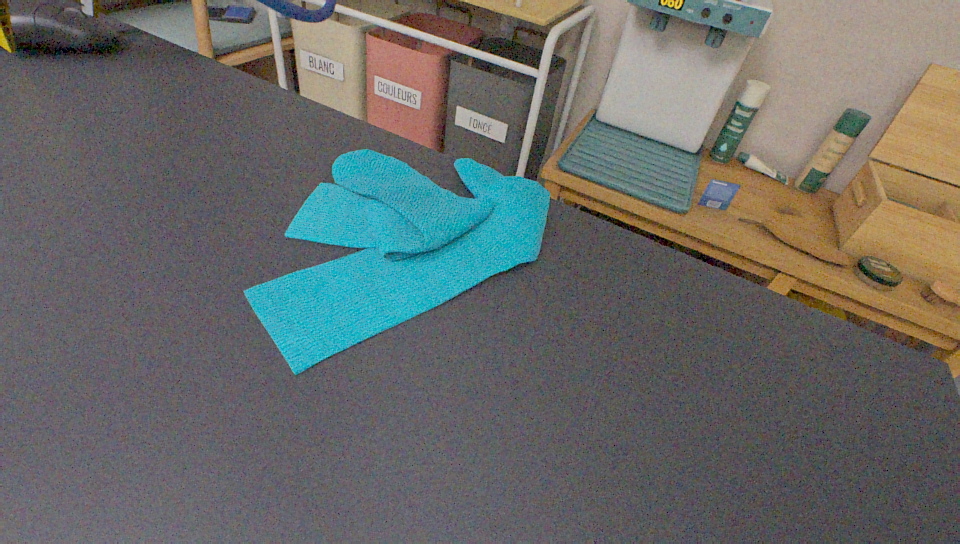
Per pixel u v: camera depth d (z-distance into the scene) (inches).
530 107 41.04
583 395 10.36
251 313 10.59
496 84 40.36
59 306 9.96
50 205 12.10
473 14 50.94
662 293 13.27
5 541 6.93
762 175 44.92
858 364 12.41
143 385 8.98
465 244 13.29
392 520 7.94
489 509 8.31
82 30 17.66
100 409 8.53
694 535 8.53
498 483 8.67
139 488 7.70
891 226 34.50
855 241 36.14
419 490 8.36
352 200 13.97
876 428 10.96
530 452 9.21
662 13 36.50
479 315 11.61
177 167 14.06
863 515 9.33
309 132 16.69
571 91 49.20
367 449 8.75
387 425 9.16
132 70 18.05
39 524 7.15
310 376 9.67
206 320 10.27
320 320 10.58
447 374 10.22
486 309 11.79
